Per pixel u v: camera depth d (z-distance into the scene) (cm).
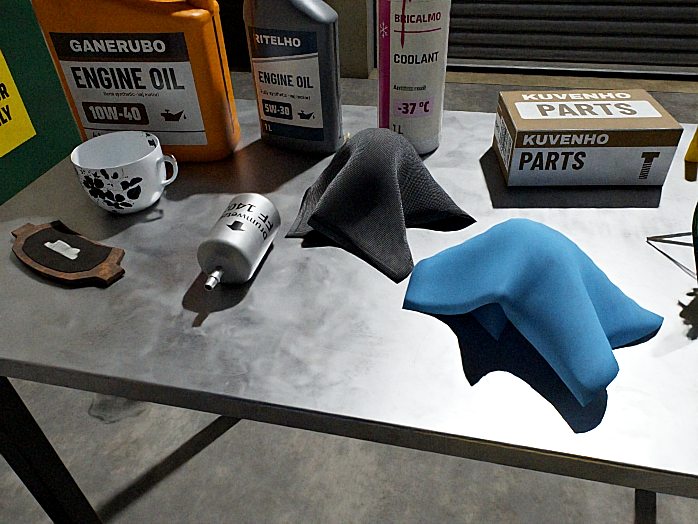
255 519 109.8
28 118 164.1
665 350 41.6
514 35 293.6
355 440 123.3
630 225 54.7
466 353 42.1
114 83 63.1
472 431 36.6
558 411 37.6
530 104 62.0
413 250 52.7
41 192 64.2
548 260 39.9
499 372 40.5
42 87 168.1
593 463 34.8
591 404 38.0
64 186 65.2
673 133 56.2
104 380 41.8
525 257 40.1
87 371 42.0
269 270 51.1
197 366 42.0
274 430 126.2
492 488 113.2
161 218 58.8
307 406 38.7
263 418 40.1
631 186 60.2
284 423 39.9
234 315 46.4
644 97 62.4
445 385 39.7
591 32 285.6
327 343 43.4
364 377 40.6
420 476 115.8
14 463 63.1
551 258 39.9
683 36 277.0
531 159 58.8
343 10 286.8
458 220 56.5
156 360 42.6
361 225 53.2
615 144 57.2
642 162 58.4
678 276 48.3
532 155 58.5
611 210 57.0
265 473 117.7
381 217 52.7
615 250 51.6
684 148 67.2
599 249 51.8
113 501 113.9
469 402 38.5
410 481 115.0
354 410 38.3
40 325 46.3
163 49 59.8
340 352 42.6
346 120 77.4
